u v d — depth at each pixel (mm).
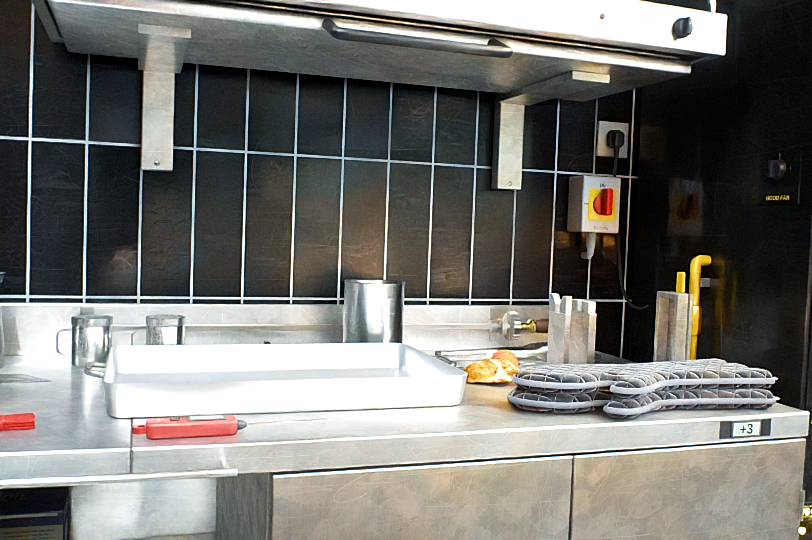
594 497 1141
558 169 1873
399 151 1745
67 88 1524
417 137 1756
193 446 954
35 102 1507
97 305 1543
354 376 1417
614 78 1521
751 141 1546
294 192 1678
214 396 1094
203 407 1092
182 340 1480
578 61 1384
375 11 1218
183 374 1374
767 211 1503
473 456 1073
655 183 1836
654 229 1836
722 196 1622
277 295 1679
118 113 1556
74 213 1542
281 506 994
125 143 1565
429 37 1284
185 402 1082
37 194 1518
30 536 1375
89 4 1122
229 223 1638
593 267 1919
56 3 1118
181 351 1390
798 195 1427
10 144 1497
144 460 936
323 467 1007
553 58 1368
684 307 1489
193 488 1626
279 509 994
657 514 1178
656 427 1165
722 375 1263
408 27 1272
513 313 1773
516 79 1572
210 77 1608
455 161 1789
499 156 1780
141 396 1062
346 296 1567
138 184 1576
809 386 1418
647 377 1196
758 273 1523
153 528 1605
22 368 1380
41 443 931
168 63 1450
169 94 1547
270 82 1647
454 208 1795
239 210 1643
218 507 1592
